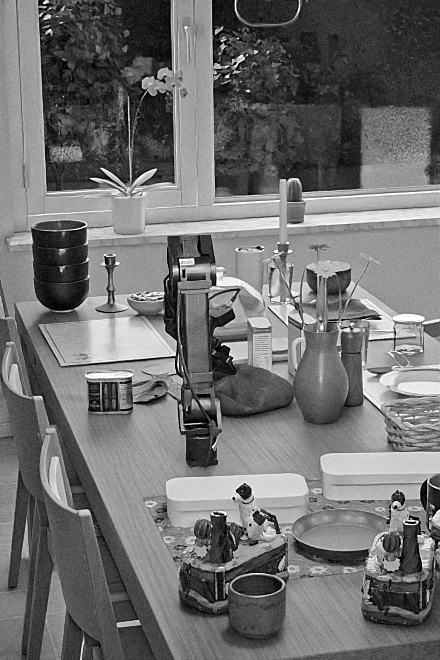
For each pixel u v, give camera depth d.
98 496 2.802
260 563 2.333
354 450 2.985
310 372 3.101
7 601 4.081
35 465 3.051
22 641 3.773
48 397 3.685
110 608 2.426
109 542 2.842
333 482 2.716
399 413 3.049
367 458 2.787
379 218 5.424
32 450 3.041
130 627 2.906
